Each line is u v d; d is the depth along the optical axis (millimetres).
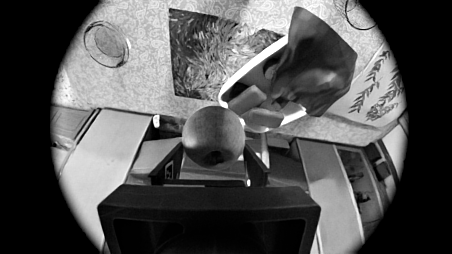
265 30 333
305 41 287
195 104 515
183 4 299
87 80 450
